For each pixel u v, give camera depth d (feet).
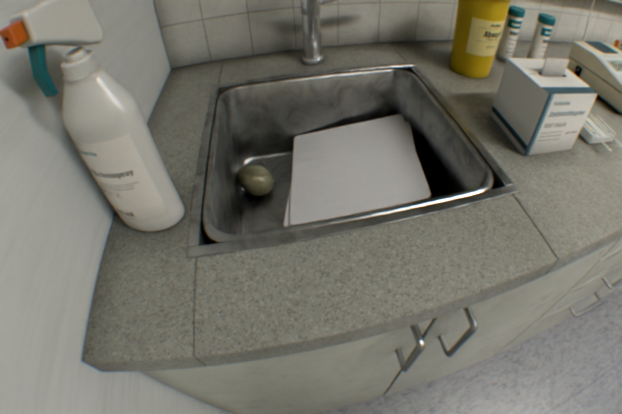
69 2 0.607
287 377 1.374
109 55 1.229
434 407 2.902
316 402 2.125
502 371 3.155
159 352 0.775
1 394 0.371
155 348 0.781
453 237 1.143
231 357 0.840
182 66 2.158
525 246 1.107
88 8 0.685
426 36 2.544
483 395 2.963
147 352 0.767
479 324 1.625
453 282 1.006
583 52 2.057
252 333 0.858
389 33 2.449
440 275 1.027
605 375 2.916
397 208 1.243
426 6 2.366
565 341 3.345
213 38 2.101
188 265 1.010
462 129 1.642
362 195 1.764
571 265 1.465
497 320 1.719
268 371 1.237
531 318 2.146
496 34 1.883
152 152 0.940
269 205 1.980
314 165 2.012
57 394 0.547
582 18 2.775
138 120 0.855
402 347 1.463
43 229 0.698
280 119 2.150
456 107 1.805
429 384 3.100
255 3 2.031
